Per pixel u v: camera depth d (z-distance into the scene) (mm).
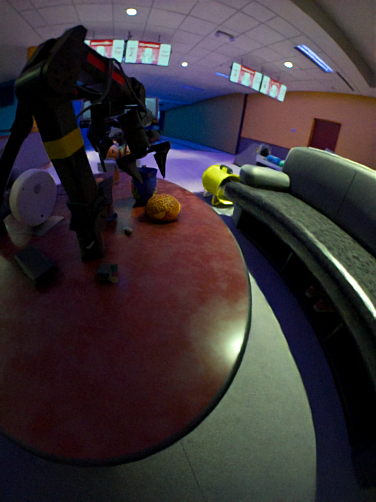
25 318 219
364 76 1503
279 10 945
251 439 387
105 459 95
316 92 3250
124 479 238
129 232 462
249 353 713
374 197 706
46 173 404
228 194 1422
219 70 3900
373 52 950
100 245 371
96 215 330
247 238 1529
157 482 247
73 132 209
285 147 5044
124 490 204
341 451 254
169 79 5725
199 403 174
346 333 727
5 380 126
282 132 4974
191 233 506
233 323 286
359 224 826
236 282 369
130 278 345
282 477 238
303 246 822
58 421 116
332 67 1779
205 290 343
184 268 388
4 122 3122
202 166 3961
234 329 276
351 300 503
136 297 310
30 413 108
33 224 412
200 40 2252
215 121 8802
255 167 1357
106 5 1023
